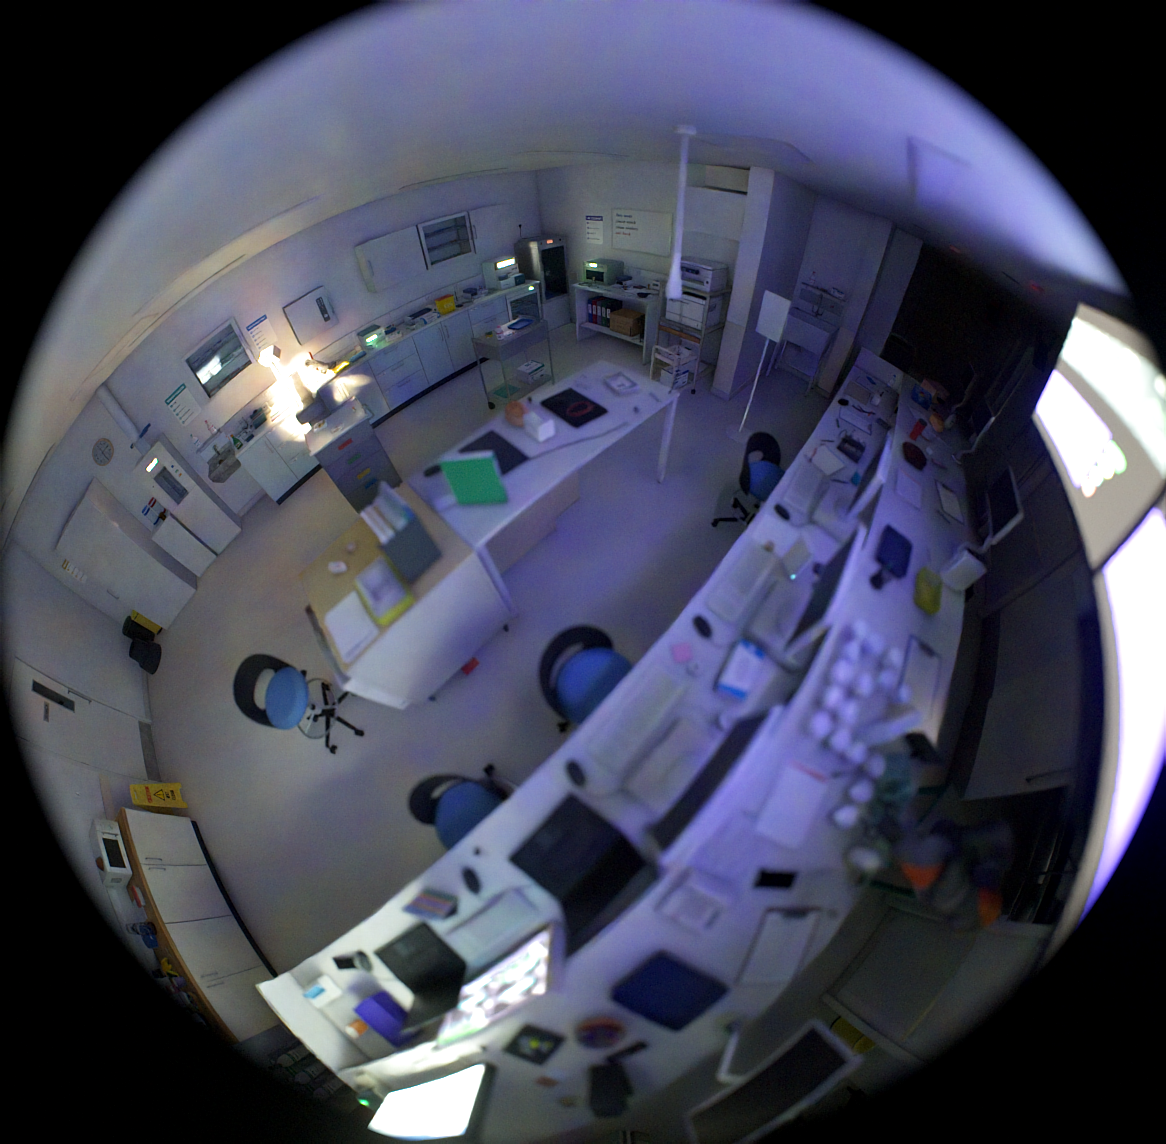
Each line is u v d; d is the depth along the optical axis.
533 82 0.326
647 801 1.044
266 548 2.790
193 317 1.362
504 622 2.188
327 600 1.455
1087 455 0.255
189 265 0.515
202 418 2.061
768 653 1.371
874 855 0.624
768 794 0.895
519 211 3.311
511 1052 0.378
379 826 1.615
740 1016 0.439
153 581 1.929
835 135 0.376
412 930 0.783
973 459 3.406
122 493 1.447
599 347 4.364
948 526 1.419
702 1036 0.411
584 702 1.513
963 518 1.452
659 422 3.411
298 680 1.544
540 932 0.810
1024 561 1.727
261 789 1.604
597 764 1.197
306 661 2.184
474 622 1.908
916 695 0.986
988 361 3.236
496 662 2.214
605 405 2.123
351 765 1.812
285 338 2.411
